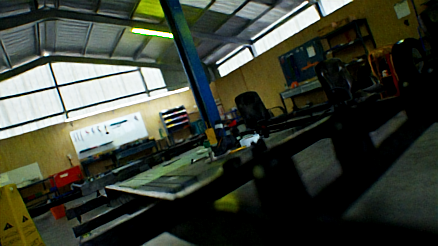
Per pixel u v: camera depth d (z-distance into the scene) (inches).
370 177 32.55
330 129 35.26
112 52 369.18
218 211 33.51
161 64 429.39
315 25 293.64
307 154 136.05
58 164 322.97
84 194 186.68
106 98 377.66
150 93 414.09
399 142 38.48
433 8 69.36
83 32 309.33
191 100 439.46
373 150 34.06
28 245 76.16
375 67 247.07
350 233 18.72
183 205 37.13
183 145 234.11
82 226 74.66
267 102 383.81
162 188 63.31
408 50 157.70
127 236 50.56
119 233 49.90
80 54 364.01
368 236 17.60
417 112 44.20
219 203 34.84
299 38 314.09
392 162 36.29
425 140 93.53
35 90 329.53
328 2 285.59
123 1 261.16
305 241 22.63
